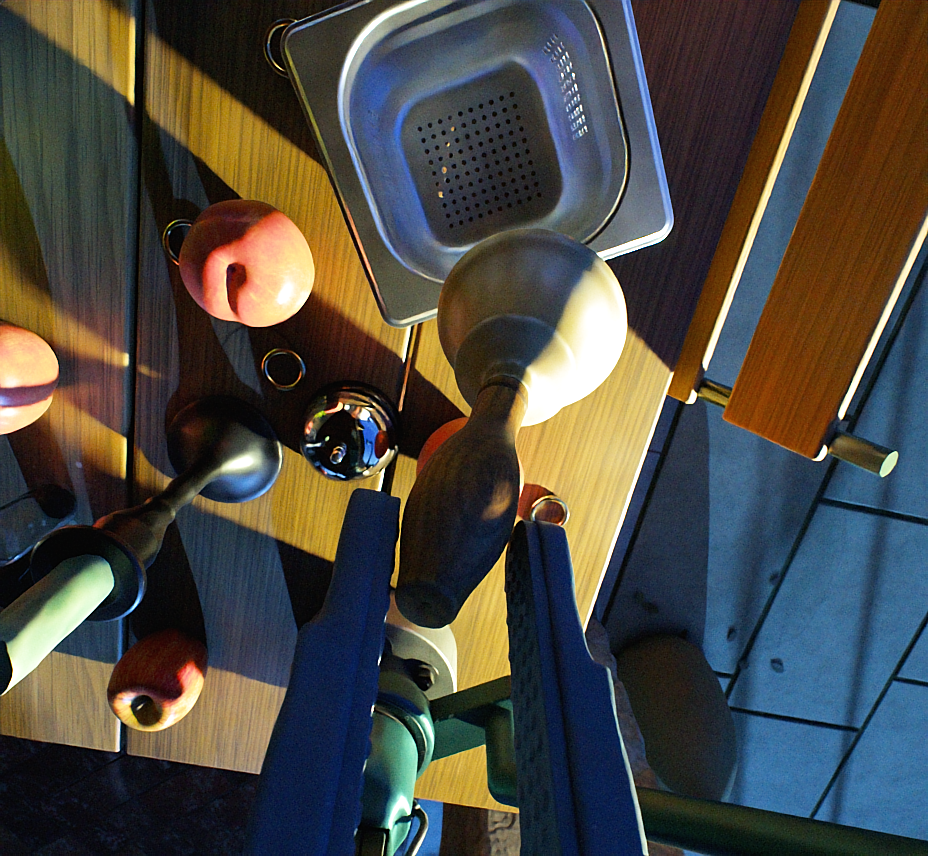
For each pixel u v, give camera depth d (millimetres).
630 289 415
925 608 1423
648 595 1404
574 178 381
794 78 396
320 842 70
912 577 1393
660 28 362
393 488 466
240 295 343
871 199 351
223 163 386
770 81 372
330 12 272
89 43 363
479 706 428
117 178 389
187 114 376
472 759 564
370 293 415
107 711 542
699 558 1371
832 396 368
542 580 114
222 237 333
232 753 560
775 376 402
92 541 278
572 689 96
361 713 85
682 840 296
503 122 378
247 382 436
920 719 1543
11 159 385
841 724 1546
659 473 1300
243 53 365
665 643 1379
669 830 300
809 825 268
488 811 869
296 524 477
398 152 382
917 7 333
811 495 1318
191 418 437
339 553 108
